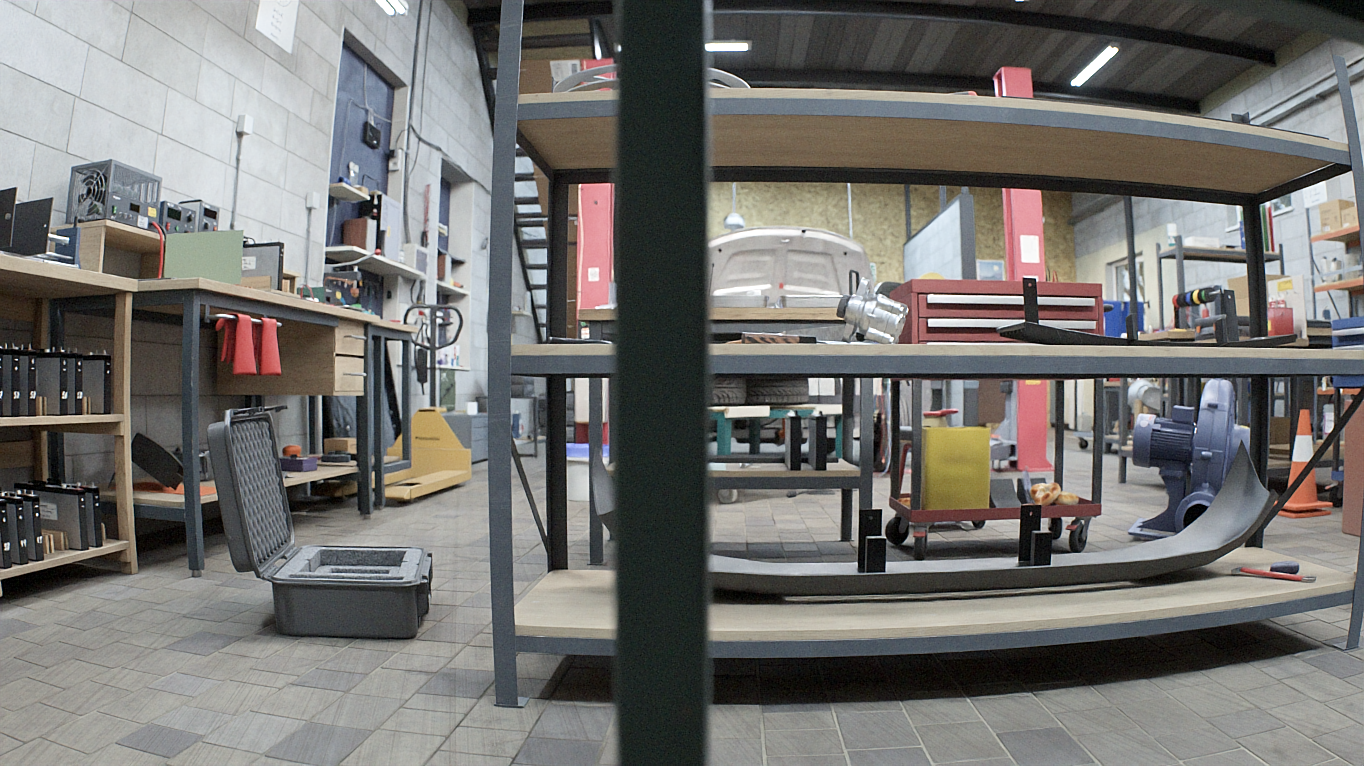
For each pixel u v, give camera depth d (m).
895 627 1.561
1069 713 1.451
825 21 7.871
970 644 1.551
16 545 1.860
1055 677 1.667
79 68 2.551
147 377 3.183
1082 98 9.057
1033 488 3.212
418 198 6.533
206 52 3.457
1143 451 3.204
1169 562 1.700
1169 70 8.197
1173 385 4.515
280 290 3.098
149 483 2.881
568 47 8.708
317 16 4.572
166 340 3.326
